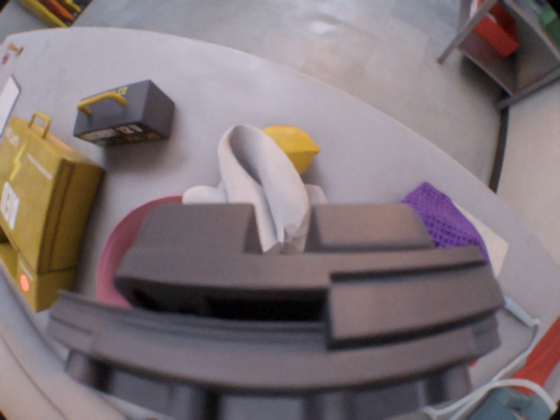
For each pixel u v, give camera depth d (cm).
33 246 19.5
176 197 18.9
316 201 25.8
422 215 21.8
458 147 112.2
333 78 117.7
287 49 119.8
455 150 112.3
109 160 28.0
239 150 22.3
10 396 10.9
